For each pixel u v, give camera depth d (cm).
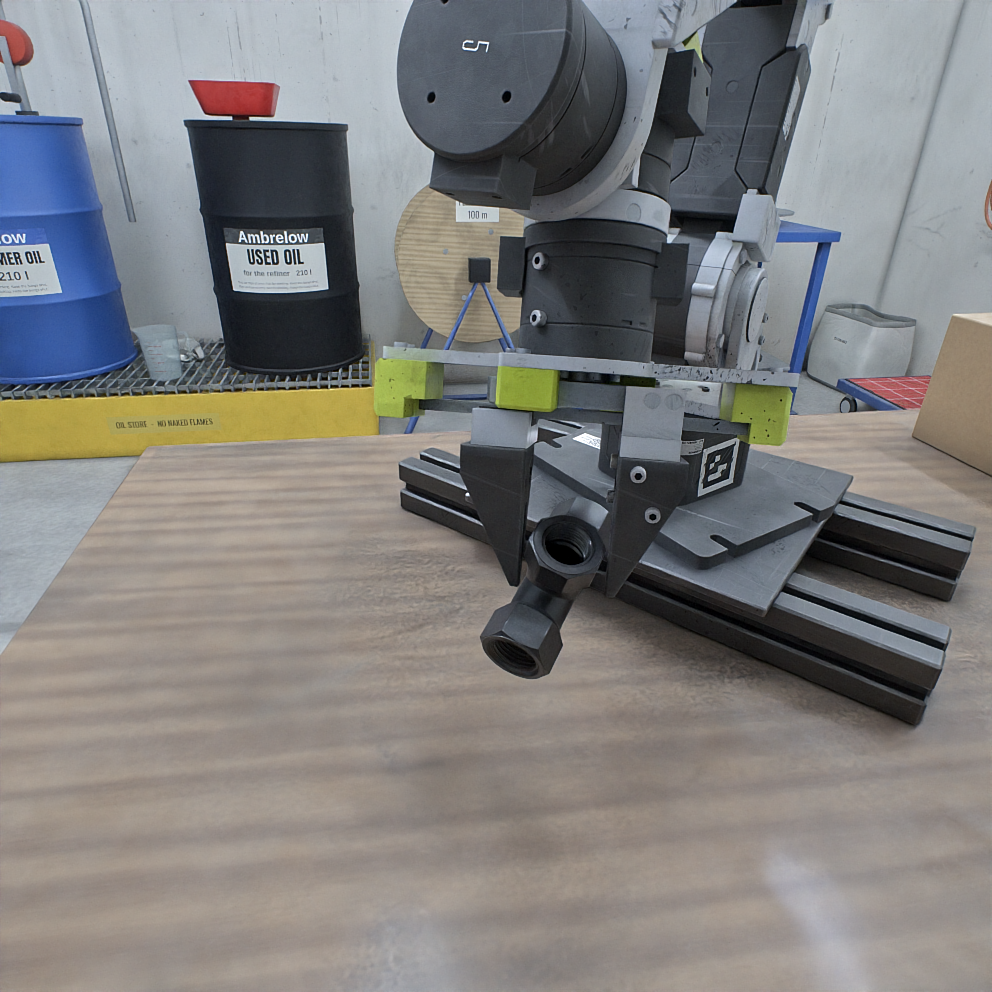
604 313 24.6
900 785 31.2
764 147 36.1
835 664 35.9
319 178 239.8
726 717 34.7
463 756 32.1
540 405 25.3
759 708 35.2
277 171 231.1
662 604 41.2
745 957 24.4
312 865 27.2
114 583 43.9
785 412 25.9
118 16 252.6
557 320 25.0
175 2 253.5
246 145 226.0
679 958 24.4
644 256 24.8
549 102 17.6
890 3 295.0
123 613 41.2
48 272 237.3
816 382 356.3
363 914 25.5
